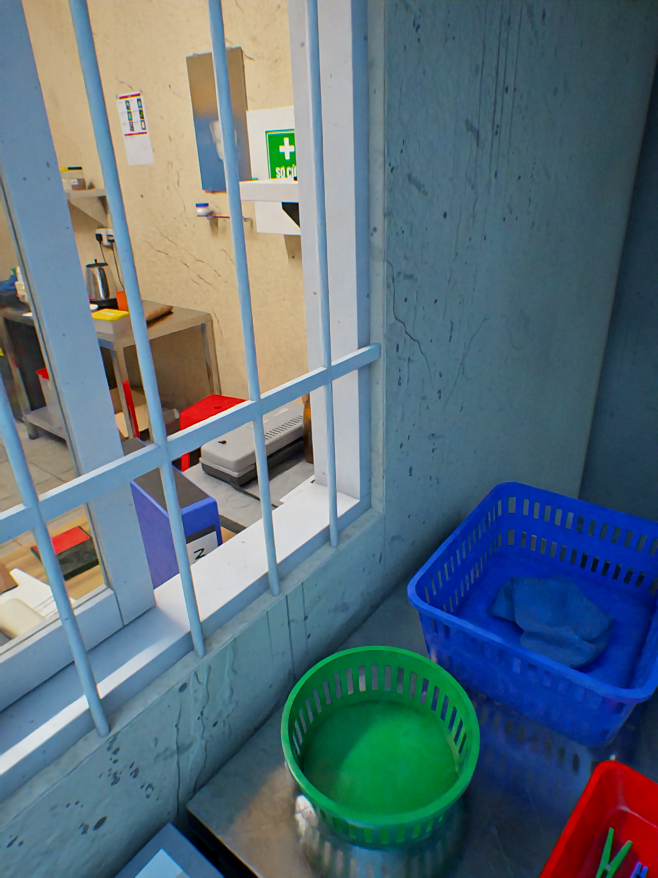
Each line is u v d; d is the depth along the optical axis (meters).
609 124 1.264
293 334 2.553
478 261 0.928
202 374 3.087
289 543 0.781
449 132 0.764
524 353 1.203
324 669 0.722
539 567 0.984
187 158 2.561
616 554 0.917
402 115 0.676
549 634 0.816
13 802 0.510
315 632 0.816
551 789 0.651
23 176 0.454
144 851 0.609
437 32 0.689
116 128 2.785
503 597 0.899
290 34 0.656
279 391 0.637
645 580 0.899
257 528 0.815
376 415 0.828
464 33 0.734
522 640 0.837
